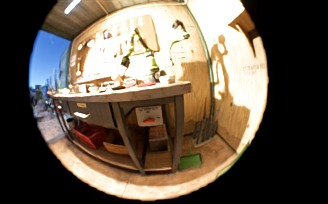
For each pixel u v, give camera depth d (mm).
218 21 387
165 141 524
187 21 845
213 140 501
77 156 261
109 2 725
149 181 210
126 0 795
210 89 819
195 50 843
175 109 292
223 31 390
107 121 307
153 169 302
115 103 314
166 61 887
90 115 317
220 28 413
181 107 284
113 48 940
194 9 675
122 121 312
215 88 755
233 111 377
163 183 163
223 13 245
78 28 966
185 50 859
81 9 535
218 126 584
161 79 309
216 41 568
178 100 286
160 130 657
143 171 303
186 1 707
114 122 311
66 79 1134
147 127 838
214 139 507
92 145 469
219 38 498
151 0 885
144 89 268
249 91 184
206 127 583
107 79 969
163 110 890
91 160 342
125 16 949
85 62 1005
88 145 490
